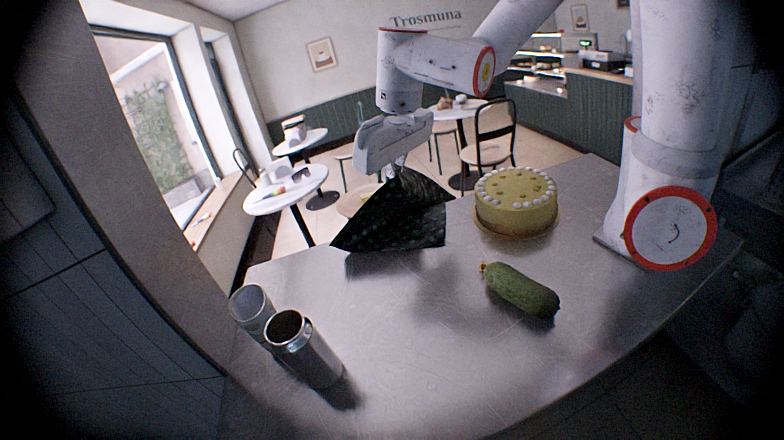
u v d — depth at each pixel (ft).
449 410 0.950
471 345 1.194
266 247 8.474
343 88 14.819
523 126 11.995
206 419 1.560
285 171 6.179
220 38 10.489
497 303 1.353
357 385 1.142
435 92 15.985
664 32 0.485
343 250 2.004
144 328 1.022
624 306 1.052
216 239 6.708
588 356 0.937
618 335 0.949
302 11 12.149
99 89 0.788
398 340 1.320
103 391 1.214
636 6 1.186
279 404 1.090
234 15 10.465
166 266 1.116
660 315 0.917
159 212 1.170
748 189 1.407
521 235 1.707
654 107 0.639
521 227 1.686
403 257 1.842
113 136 0.878
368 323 1.452
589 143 8.039
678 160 0.605
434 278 1.621
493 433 0.819
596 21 11.609
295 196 5.080
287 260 2.110
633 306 1.027
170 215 1.267
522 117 11.646
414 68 1.272
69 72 0.619
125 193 0.925
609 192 1.807
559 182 2.100
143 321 1.001
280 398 1.120
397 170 1.848
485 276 1.418
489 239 1.776
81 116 0.686
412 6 13.230
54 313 0.836
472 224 1.950
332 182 11.436
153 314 0.996
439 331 1.309
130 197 0.957
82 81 0.687
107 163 0.827
